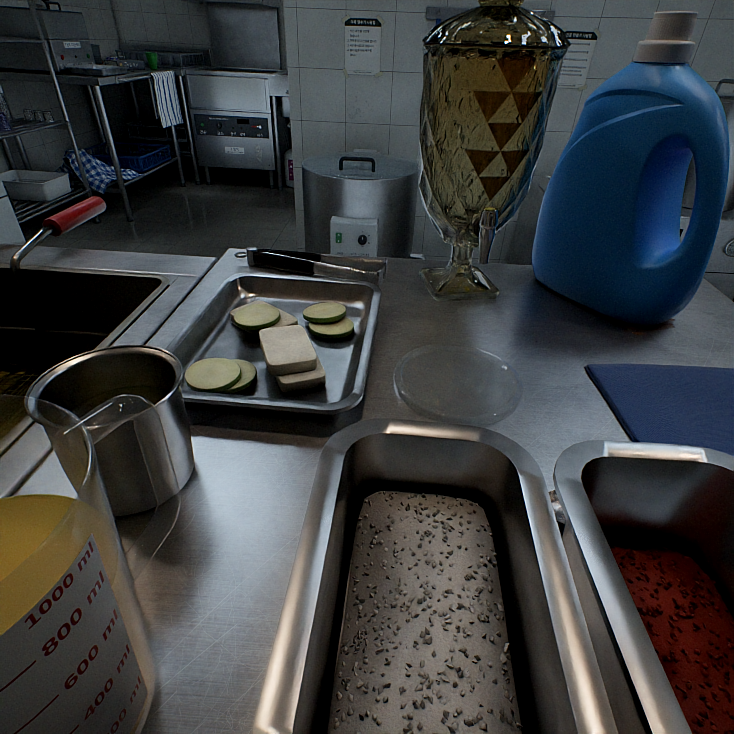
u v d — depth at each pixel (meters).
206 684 0.241
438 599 0.209
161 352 0.335
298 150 2.244
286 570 0.293
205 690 0.239
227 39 4.141
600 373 0.470
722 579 0.247
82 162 3.239
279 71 4.219
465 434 0.251
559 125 2.118
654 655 0.164
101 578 0.170
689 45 0.474
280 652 0.160
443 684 0.180
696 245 0.502
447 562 0.223
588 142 0.535
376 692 0.180
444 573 0.219
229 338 0.509
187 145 4.106
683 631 0.223
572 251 0.583
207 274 0.646
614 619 0.174
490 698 0.177
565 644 0.166
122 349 0.338
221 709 0.233
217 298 0.535
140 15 4.139
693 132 0.469
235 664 0.249
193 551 0.302
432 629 0.198
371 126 2.167
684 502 0.255
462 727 0.168
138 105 4.522
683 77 0.474
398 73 2.048
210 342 0.498
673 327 0.565
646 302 0.537
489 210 0.509
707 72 1.983
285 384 0.425
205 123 3.926
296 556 0.189
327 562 0.195
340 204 1.786
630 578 0.239
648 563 0.247
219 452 0.373
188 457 0.339
